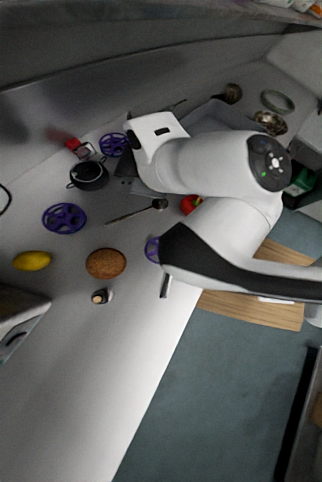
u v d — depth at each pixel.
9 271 0.202
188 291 0.446
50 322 0.212
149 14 0.125
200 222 0.181
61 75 0.226
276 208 0.241
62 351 0.199
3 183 0.234
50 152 0.320
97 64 0.281
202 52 0.610
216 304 0.534
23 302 0.171
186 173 0.172
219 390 0.782
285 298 0.179
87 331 0.247
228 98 0.871
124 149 0.210
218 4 0.197
